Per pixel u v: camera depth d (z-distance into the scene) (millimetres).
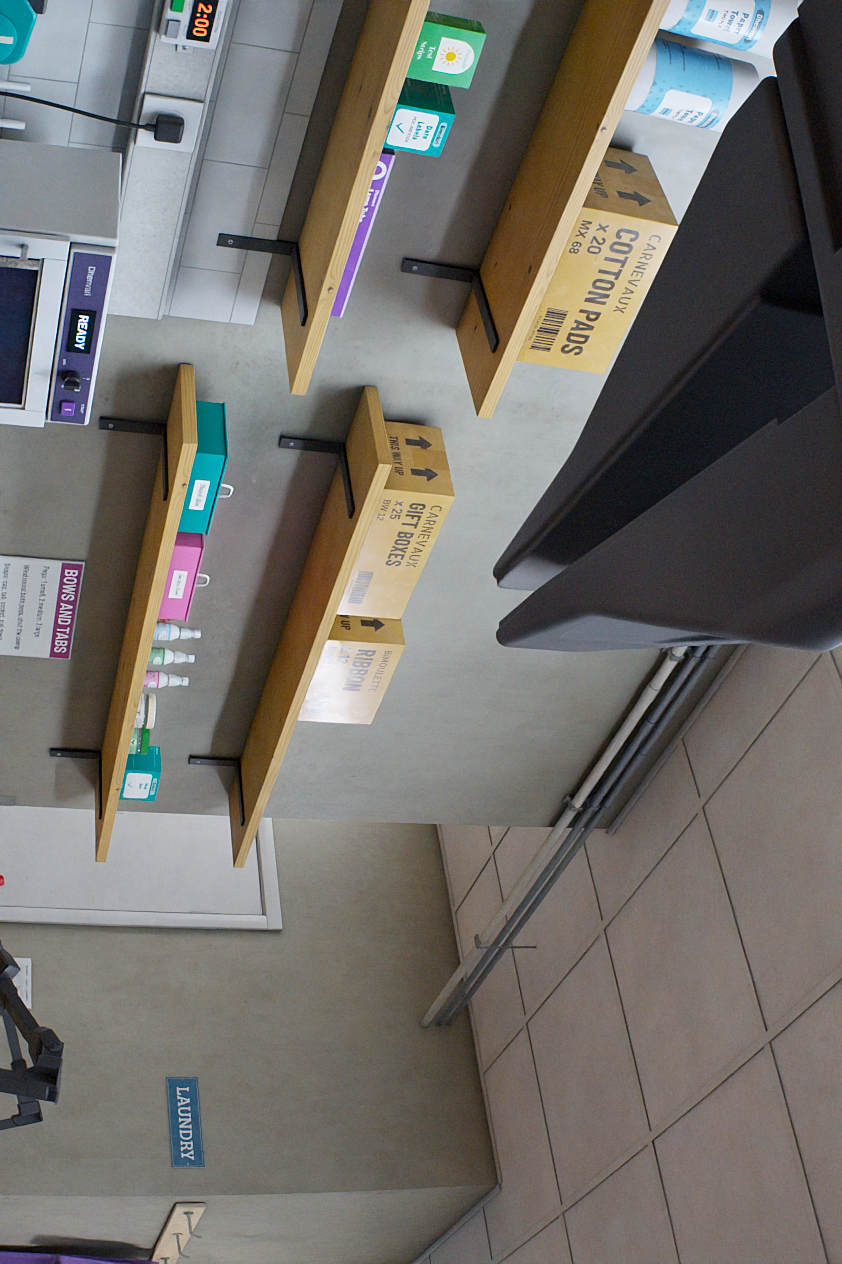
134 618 2644
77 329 1813
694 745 3318
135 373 2296
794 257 120
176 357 2282
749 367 136
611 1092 3575
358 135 1810
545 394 2462
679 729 3383
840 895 2694
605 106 1772
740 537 125
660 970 3385
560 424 2525
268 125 1953
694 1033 3195
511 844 4382
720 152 132
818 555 113
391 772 3356
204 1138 4072
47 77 1833
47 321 1799
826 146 116
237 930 4565
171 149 1905
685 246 138
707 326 133
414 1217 4429
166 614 2528
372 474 2295
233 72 1875
